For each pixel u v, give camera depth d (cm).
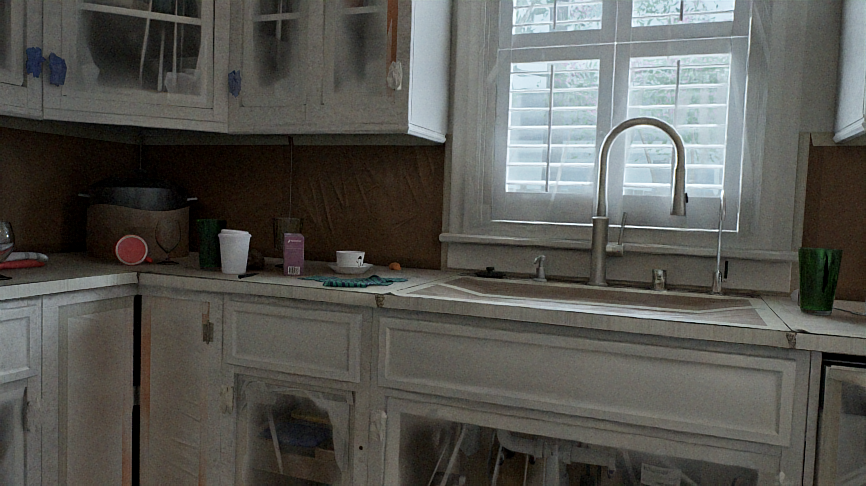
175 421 185.8
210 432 179.9
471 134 211.2
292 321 166.9
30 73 183.6
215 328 177.9
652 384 135.2
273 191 240.9
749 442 130.9
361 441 162.9
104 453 180.9
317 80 195.9
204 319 180.5
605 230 188.5
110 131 249.0
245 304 171.3
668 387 134.1
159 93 199.8
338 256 197.1
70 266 189.3
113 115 194.1
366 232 227.1
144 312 188.3
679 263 190.4
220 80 205.6
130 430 189.1
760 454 131.2
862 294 174.6
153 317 187.1
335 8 194.0
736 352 131.1
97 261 206.4
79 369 171.8
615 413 138.0
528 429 148.4
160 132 259.5
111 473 183.6
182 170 255.8
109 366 180.9
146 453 190.1
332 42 194.8
